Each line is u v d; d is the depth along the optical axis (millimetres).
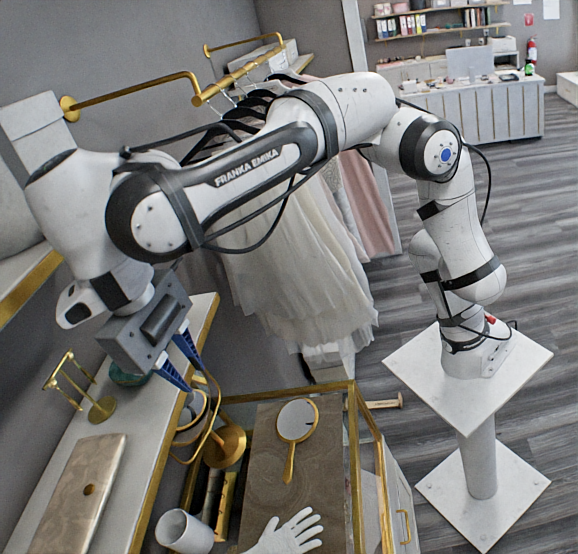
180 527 671
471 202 762
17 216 370
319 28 2164
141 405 570
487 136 4738
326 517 742
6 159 346
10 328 463
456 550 1416
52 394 515
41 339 519
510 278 2842
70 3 646
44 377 508
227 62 1573
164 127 1036
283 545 682
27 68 540
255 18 2006
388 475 1189
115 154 362
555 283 2754
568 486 1605
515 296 2688
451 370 1022
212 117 1389
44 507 407
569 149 4607
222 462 838
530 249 3096
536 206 3607
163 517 633
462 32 5887
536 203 3649
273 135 414
